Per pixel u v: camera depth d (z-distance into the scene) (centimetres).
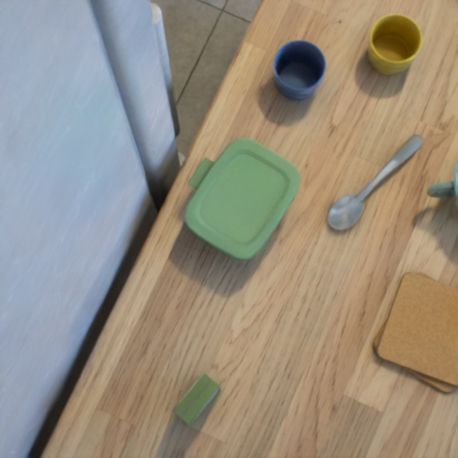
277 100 106.5
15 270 67.8
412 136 105.5
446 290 101.5
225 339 101.7
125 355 101.3
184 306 102.3
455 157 105.4
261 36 107.9
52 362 92.3
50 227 71.6
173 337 101.7
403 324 100.9
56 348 91.3
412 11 108.5
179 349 101.5
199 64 203.2
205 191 99.3
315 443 99.8
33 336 80.8
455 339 100.6
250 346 101.6
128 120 85.7
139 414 100.2
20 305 72.9
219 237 98.4
